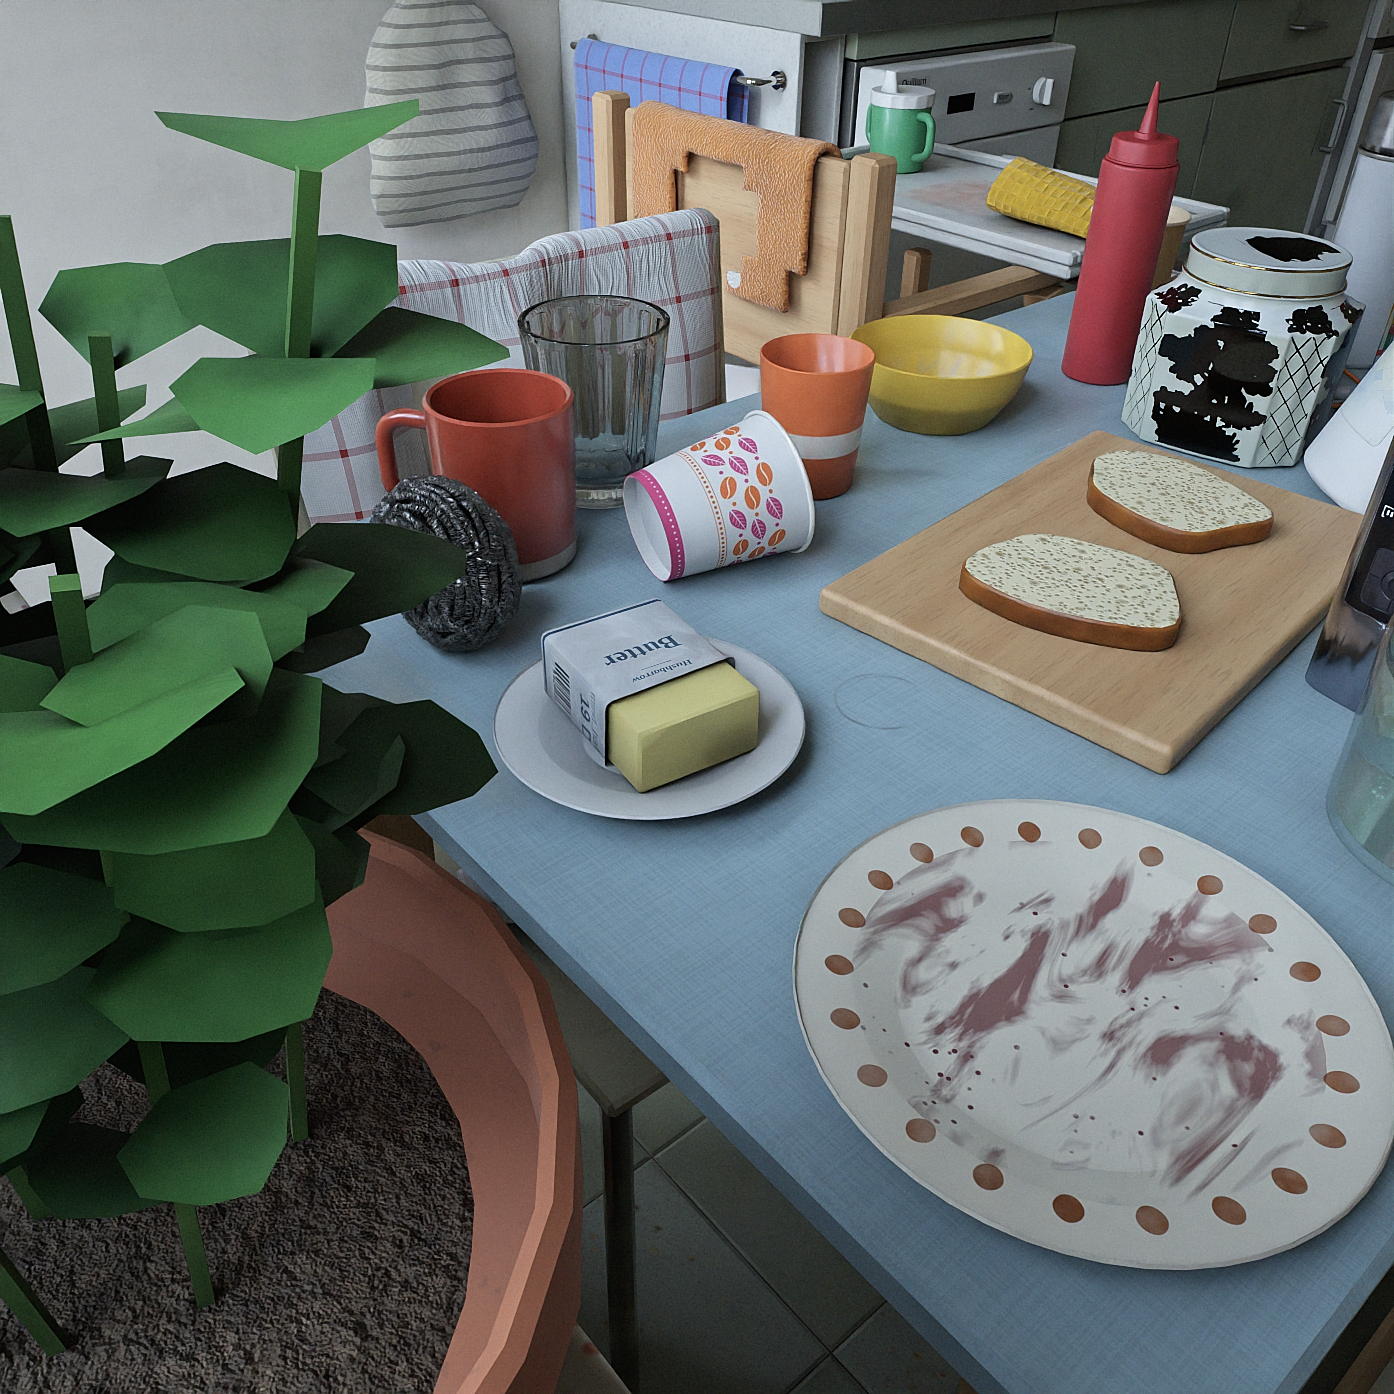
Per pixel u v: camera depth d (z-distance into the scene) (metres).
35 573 1.841
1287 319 0.759
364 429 0.808
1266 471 0.806
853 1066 0.393
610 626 0.549
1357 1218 0.370
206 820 0.075
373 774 0.128
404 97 1.788
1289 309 0.760
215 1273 0.141
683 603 0.658
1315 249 0.787
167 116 0.107
